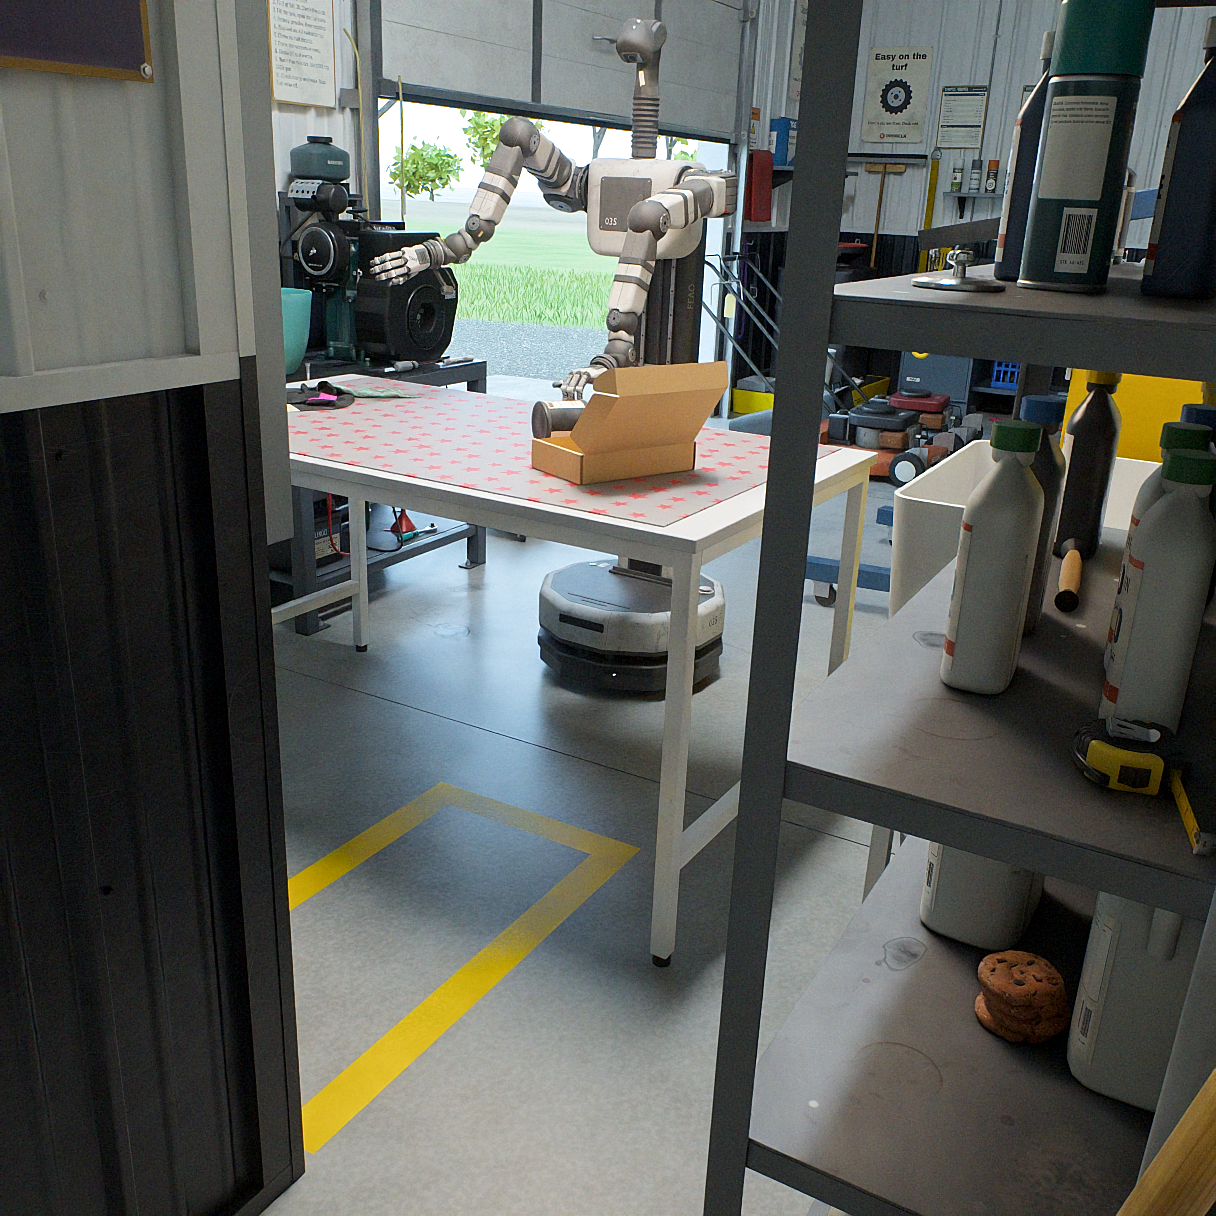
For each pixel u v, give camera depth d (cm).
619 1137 167.0
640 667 305.7
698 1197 157.5
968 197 763.0
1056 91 84.5
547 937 210.8
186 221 112.2
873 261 793.6
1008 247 96.1
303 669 321.1
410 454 221.8
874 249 791.2
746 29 637.2
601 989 197.7
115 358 110.0
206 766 130.7
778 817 88.8
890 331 75.1
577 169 291.2
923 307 73.7
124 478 113.6
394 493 206.6
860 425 569.2
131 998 127.9
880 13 759.6
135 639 118.6
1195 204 82.8
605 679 308.0
